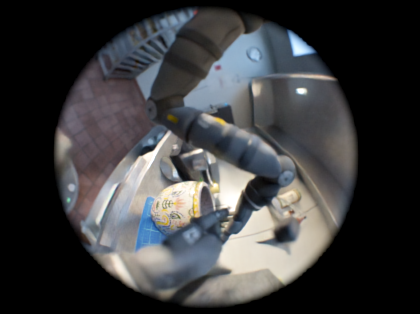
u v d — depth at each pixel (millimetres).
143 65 869
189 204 193
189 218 174
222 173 1127
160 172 379
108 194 429
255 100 1299
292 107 884
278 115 1297
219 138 123
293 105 847
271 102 1287
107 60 399
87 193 346
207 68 96
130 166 696
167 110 126
